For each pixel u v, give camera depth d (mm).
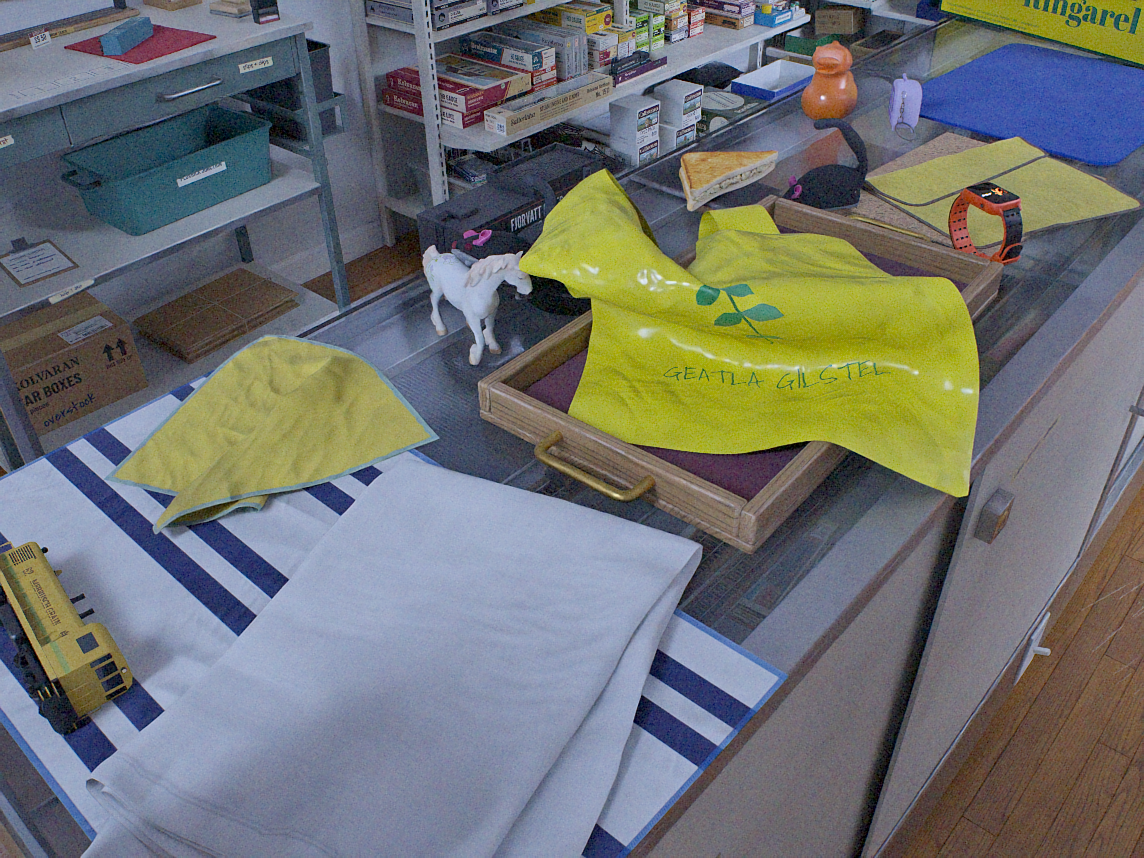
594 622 576
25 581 587
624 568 608
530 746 501
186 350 2277
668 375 775
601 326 807
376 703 529
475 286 776
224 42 1928
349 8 2675
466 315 790
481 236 791
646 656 552
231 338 2372
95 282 1930
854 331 696
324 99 2295
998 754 1589
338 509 678
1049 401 864
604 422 719
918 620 891
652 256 705
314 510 678
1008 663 1384
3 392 1457
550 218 803
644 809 492
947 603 869
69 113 1763
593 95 2793
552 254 734
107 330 2101
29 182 2222
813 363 757
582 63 2910
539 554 617
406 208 2938
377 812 478
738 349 777
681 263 883
